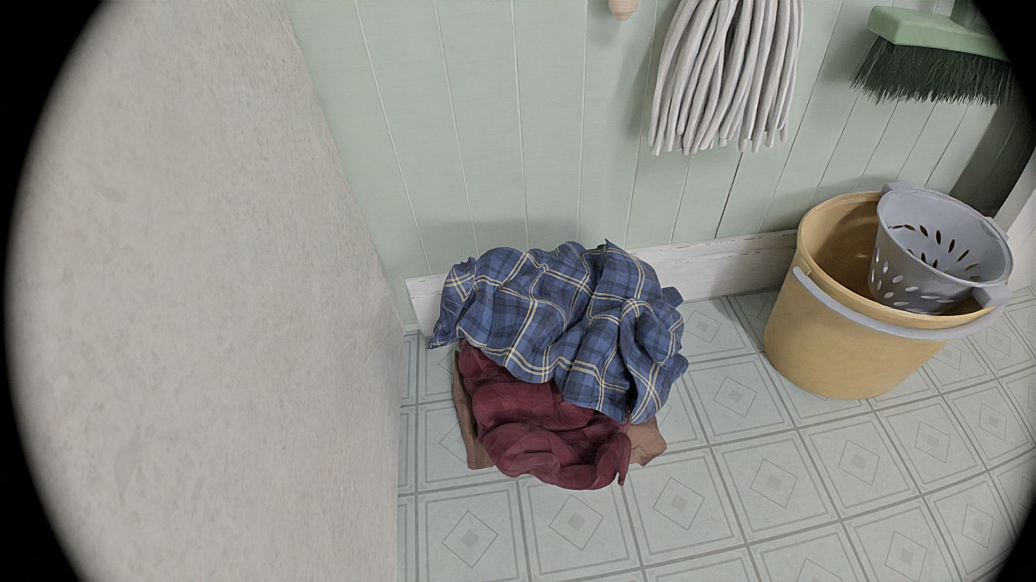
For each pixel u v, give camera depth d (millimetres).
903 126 663
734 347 816
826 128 652
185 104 253
